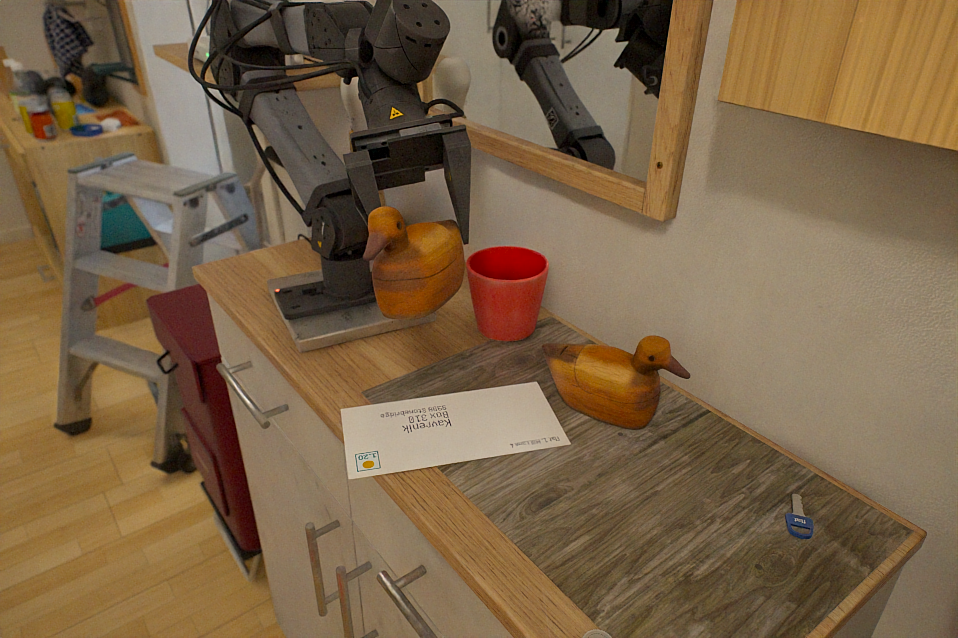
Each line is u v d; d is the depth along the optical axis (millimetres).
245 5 833
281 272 1052
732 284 724
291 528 1120
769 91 538
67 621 1586
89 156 2401
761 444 718
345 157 658
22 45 3097
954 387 582
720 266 729
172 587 1662
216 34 889
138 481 1968
